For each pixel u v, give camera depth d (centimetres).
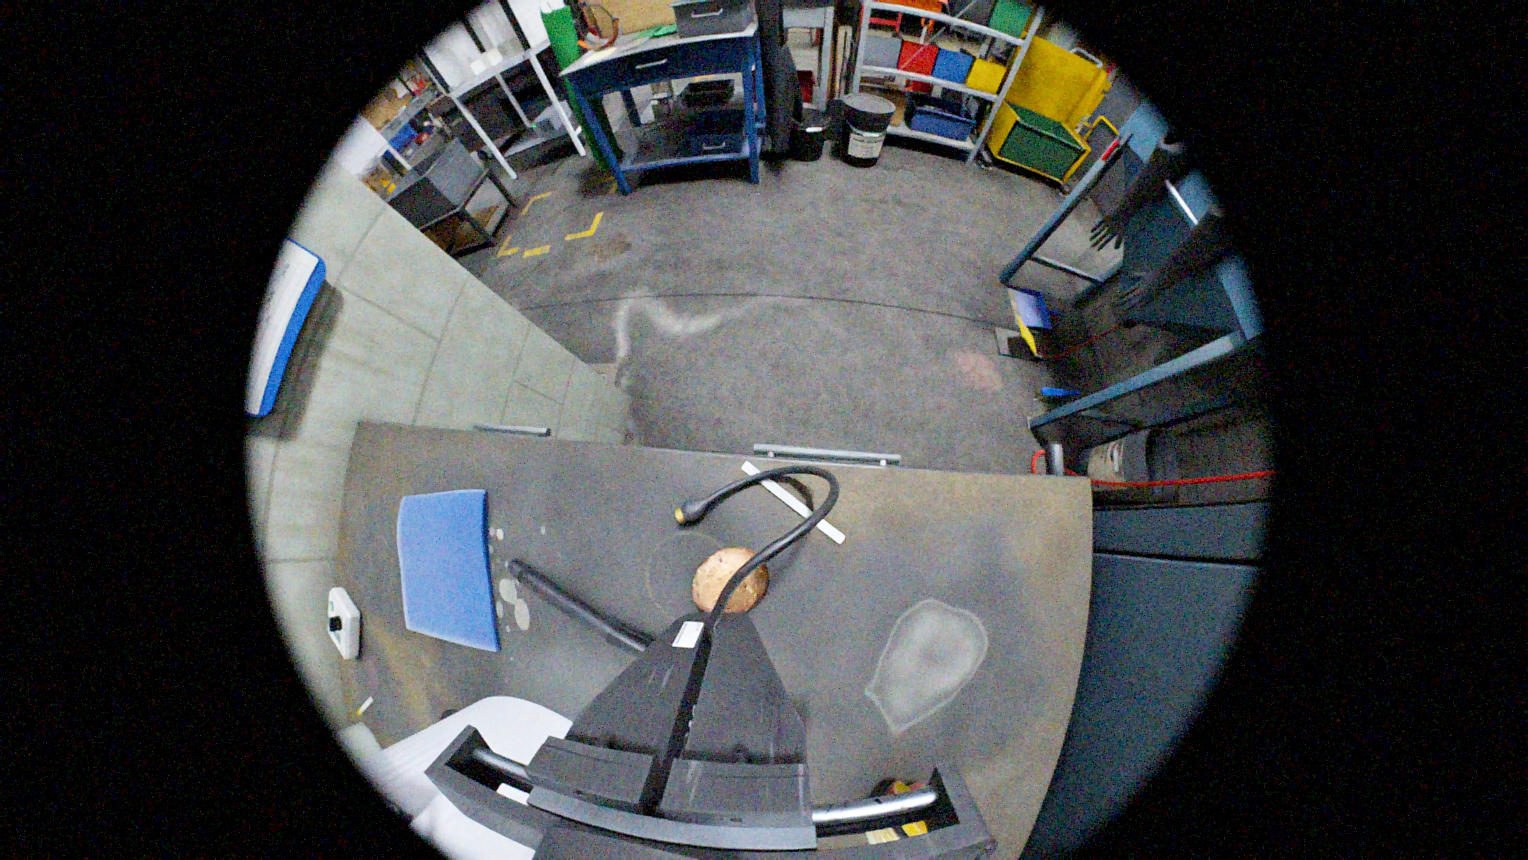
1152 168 31.4
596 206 151.3
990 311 120.1
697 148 129.2
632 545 19.6
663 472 20.6
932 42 85.7
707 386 118.6
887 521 19.0
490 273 147.4
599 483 20.7
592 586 19.1
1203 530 10.0
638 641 17.0
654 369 121.7
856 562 18.6
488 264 150.0
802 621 18.0
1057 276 124.1
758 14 67.0
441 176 98.6
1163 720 8.2
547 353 68.4
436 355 37.9
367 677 16.9
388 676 17.1
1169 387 70.8
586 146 175.3
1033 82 95.6
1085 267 110.1
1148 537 14.7
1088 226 134.3
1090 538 17.3
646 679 8.5
